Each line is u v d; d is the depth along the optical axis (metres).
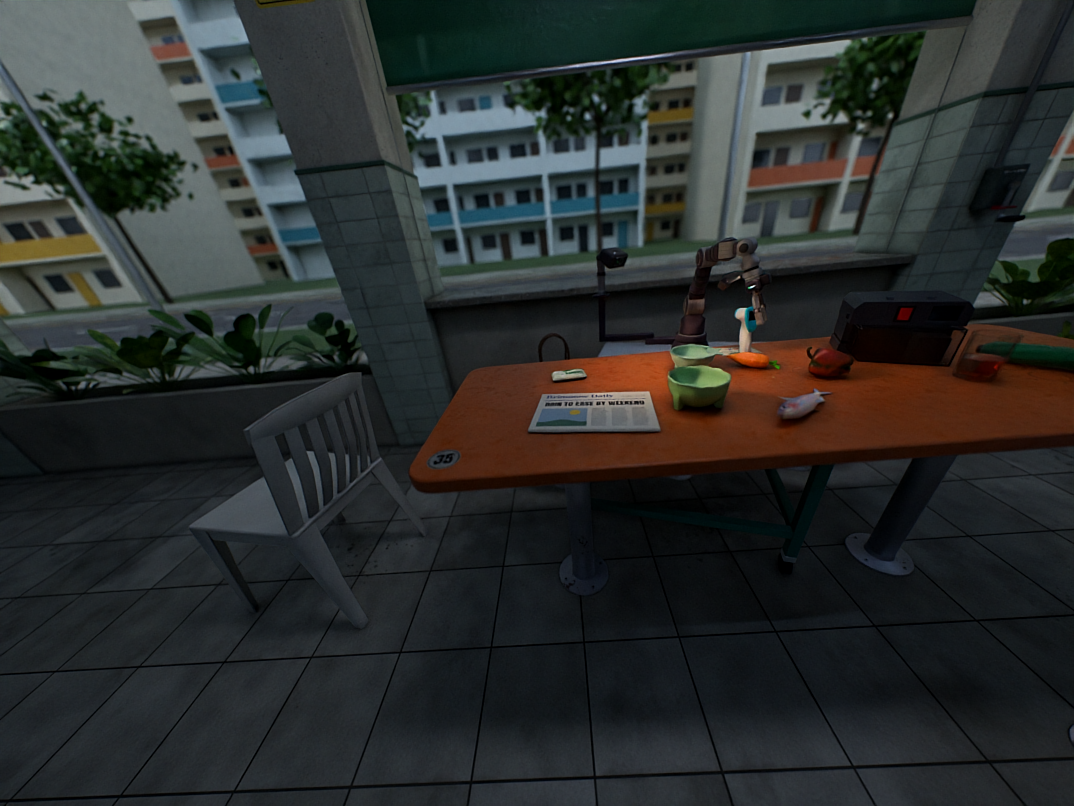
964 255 1.667
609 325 1.924
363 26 1.401
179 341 1.980
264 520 1.028
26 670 1.121
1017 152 1.466
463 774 0.803
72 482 2.186
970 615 1.009
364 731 0.894
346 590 1.100
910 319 0.860
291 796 0.796
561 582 1.229
